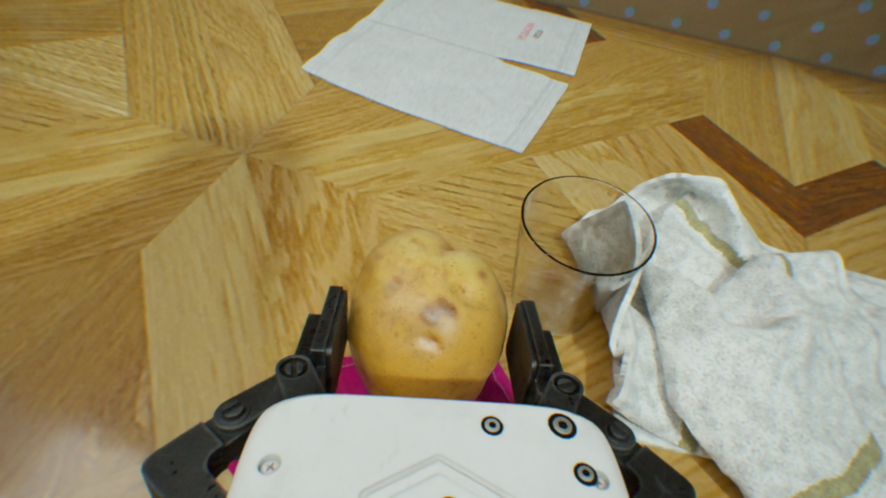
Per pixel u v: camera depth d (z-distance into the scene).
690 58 0.597
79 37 0.513
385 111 0.472
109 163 0.394
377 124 0.457
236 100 0.464
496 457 0.119
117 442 0.258
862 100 0.565
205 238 0.352
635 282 0.283
